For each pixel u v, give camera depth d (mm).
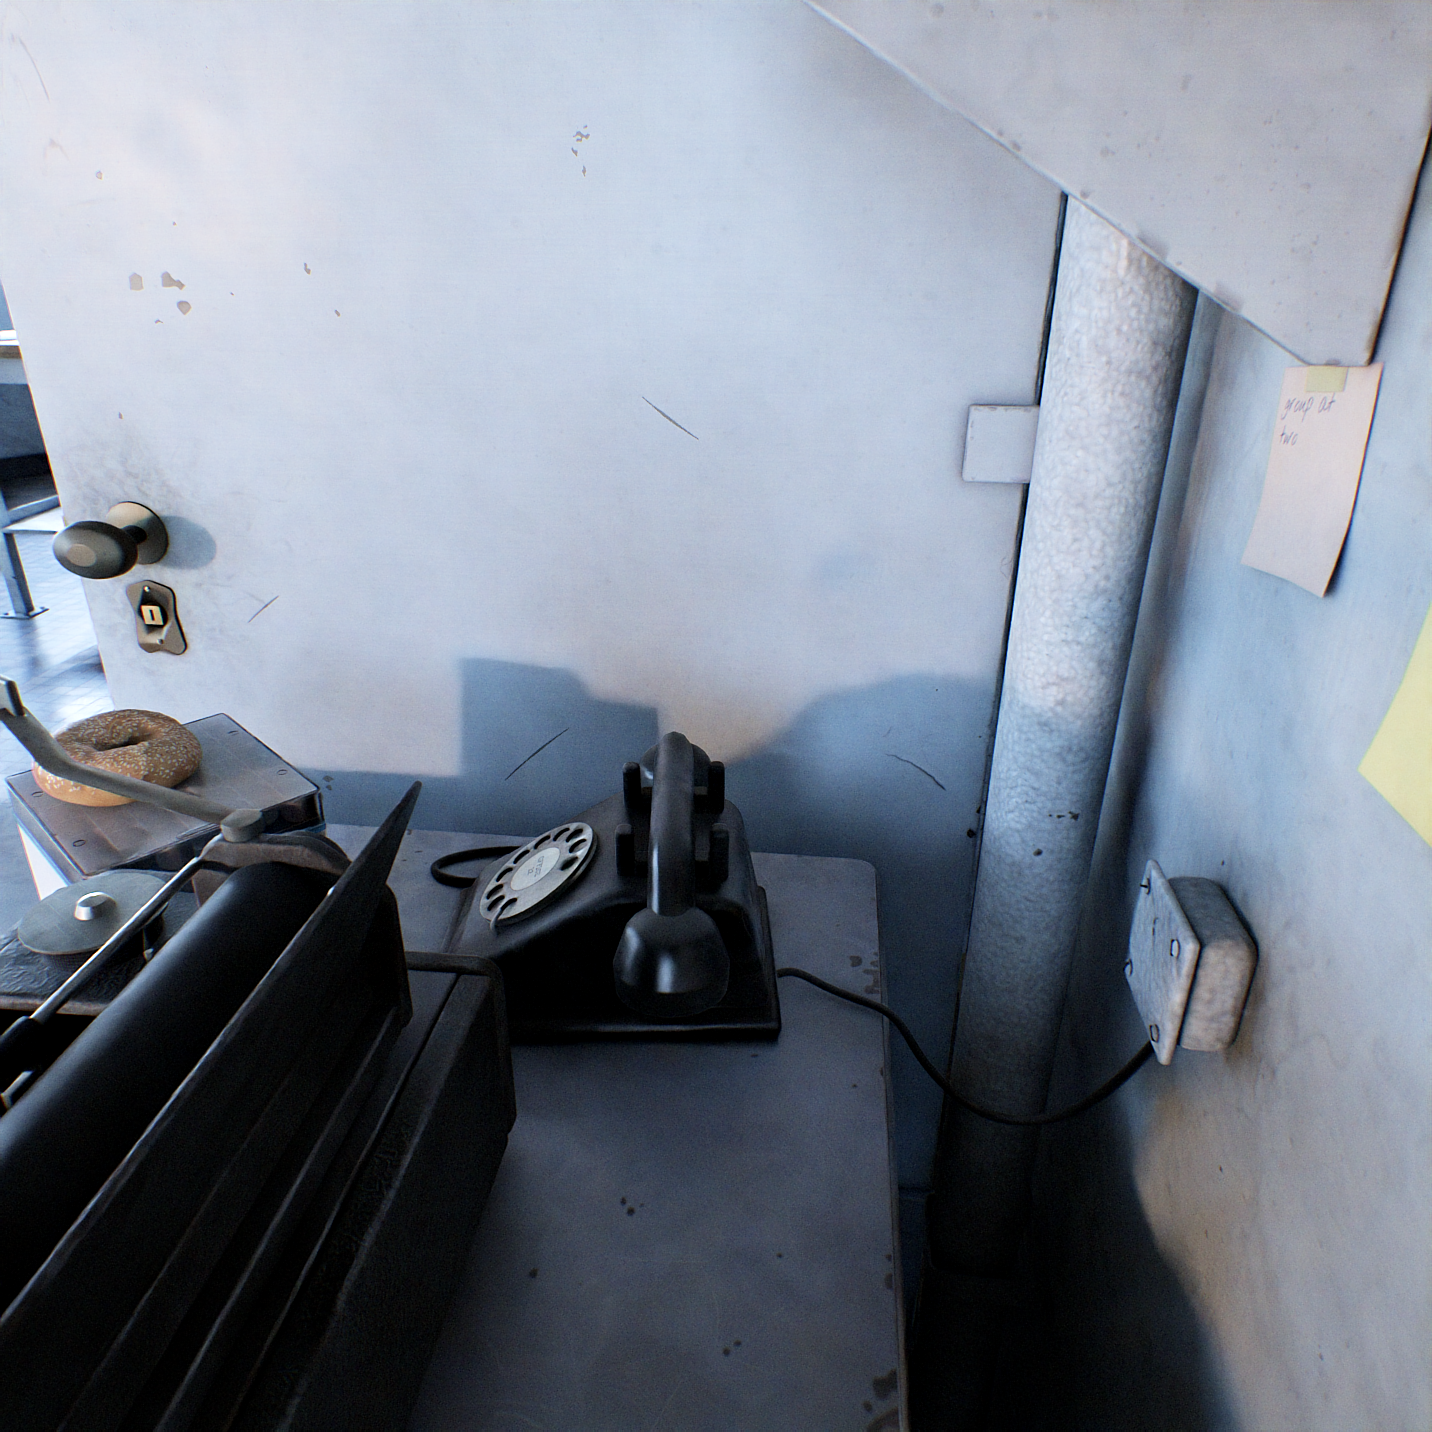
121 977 384
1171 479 521
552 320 724
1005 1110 625
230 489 804
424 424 765
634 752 861
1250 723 409
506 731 867
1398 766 299
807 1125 507
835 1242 448
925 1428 772
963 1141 651
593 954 541
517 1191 471
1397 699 303
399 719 874
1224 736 435
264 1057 288
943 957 912
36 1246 241
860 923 659
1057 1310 655
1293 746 371
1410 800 292
